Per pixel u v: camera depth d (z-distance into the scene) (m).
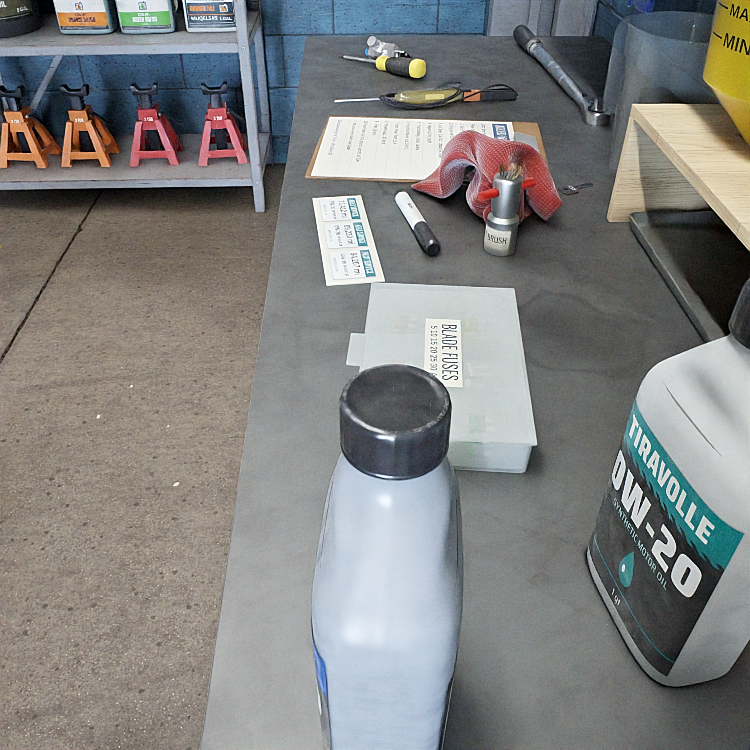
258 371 0.624
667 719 0.391
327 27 2.772
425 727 0.291
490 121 1.083
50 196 2.869
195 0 2.395
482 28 2.790
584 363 0.634
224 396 1.930
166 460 1.746
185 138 2.975
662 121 0.722
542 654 0.421
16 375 1.996
